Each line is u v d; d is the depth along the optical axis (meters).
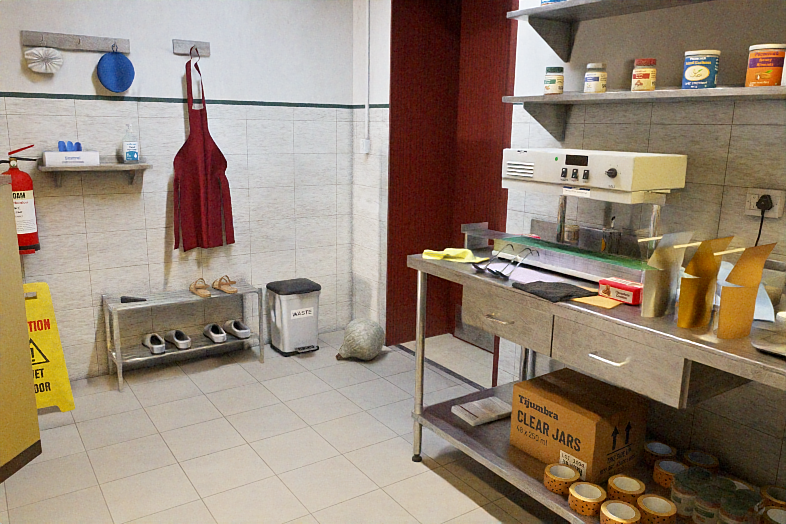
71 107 3.131
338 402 3.175
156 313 3.563
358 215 4.102
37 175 3.104
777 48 1.826
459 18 3.822
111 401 3.143
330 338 4.124
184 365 3.624
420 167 3.869
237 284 3.728
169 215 3.501
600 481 2.091
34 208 3.011
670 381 1.577
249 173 3.715
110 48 3.165
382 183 3.825
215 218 3.619
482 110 3.709
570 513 1.926
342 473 2.529
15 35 2.946
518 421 2.291
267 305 3.945
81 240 3.272
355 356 3.697
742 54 2.009
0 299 2.372
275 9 3.618
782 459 2.040
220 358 3.741
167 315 3.601
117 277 3.407
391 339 3.997
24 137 3.043
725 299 1.511
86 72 3.140
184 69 3.399
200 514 2.249
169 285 3.574
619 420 2.087
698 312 1.609
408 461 2.628
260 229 3.822
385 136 3.743
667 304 1.704
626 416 2.108
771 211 1.950
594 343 1.762
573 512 1.931
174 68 3.370
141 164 3.242
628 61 2.349
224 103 3.555
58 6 3.020
